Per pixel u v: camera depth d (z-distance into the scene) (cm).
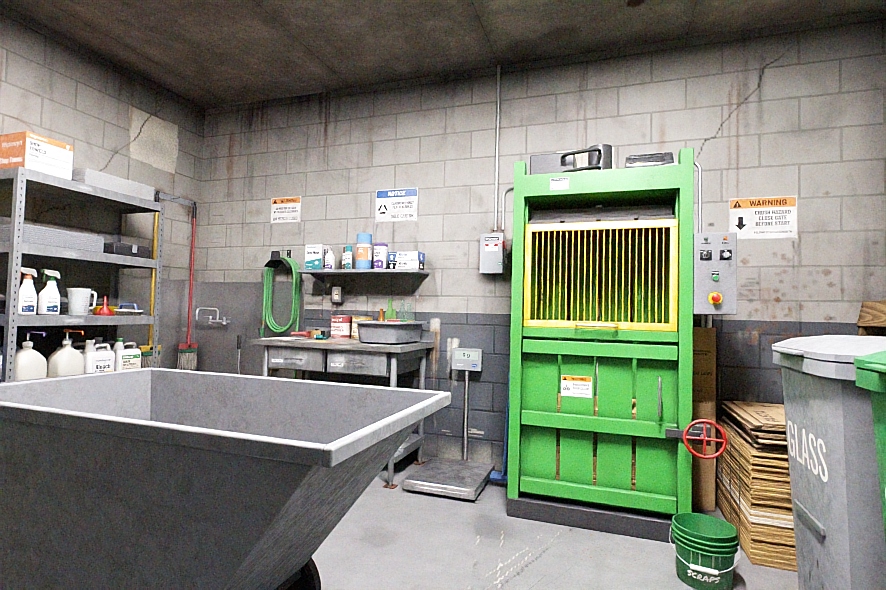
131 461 105.3
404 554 215.7
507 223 340.3
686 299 235.7
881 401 116.4
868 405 137.1
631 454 246.1
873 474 136.8
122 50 339.9
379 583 192.2
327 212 389.8
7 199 294.8
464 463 324.0
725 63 299.5
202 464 98.7
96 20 304.8
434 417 351.5
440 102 361.6
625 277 300.0
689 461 232.0
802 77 285.6
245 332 410.9
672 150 307.1
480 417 340.2
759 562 214.1
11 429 118.6
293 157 403.3
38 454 115.5
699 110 303.1
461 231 351.3
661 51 312.1
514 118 342.2
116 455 106.8
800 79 285.9
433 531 239.3
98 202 339.0
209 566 98.6
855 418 138.7
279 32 312.7
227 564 97.0
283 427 167.6
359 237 359.1
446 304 352.5
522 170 265.6
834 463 143.9
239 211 419.3
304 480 91.4
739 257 292.0
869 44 275.5
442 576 198.5
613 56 321.8
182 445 97.7
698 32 300.7
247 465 94.9
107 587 108.6
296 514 104.3
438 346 353.0
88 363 304.5
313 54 338.5
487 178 346.7
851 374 137.1
